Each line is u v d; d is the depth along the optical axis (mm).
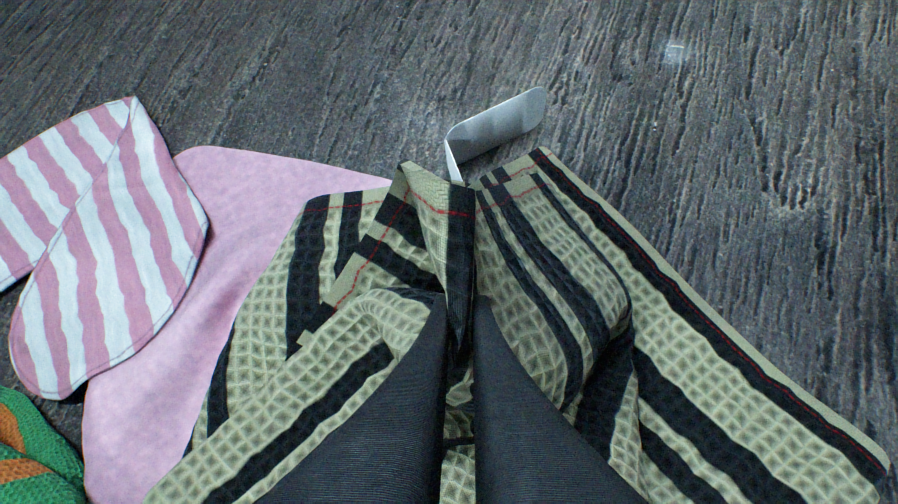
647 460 193
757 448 187
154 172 256
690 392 203
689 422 197
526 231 173
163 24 324
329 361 192
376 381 194
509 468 63
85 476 197
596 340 164
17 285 253
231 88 297
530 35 295
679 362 209
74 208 262
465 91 282
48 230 260
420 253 186
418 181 115
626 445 179
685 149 254
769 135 254
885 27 276
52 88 308
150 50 315
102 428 203
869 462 180
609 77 277
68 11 336
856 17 280
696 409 200
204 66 306
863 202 235
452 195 109
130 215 255
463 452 180
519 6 305
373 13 313
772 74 269
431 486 64
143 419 208
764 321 216
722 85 269
